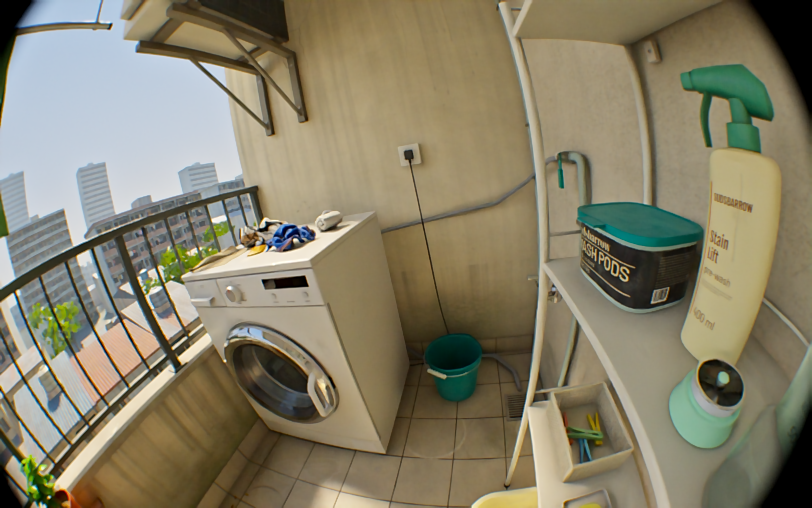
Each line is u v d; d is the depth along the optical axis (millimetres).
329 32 888
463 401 1065
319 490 741
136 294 611
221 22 512
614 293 217
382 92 966
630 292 194
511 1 555
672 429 81
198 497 559
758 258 52
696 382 78
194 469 607
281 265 615
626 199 360
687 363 114
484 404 1017
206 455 686
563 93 506
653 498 157
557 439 353
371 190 1143
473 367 995
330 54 933
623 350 163
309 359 702
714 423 52
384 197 1142
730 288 79
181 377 693
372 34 865
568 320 736
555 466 321
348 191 1168
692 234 142
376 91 969
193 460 622
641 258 176
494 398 1033
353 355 742
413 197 1113
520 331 1236
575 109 473
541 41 503
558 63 467
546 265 345
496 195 1028
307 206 1242
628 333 177
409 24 819
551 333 927
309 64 967
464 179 1035
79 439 256
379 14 819
